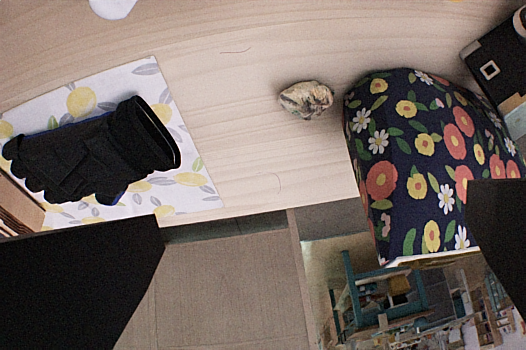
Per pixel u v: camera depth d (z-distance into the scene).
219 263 1.928
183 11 0.169
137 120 0.204
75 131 0.212
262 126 0.263
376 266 3.614
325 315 6.113
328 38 0.198
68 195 0.259
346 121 0.240
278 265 1.890
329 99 0.225
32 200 0.290
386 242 0.171
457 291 7.549
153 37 0.180
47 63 0.176
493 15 0.177
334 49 0.206
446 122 0.197
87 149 0.212
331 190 0.362
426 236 0.174
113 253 0.063
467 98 0.226
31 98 0.195
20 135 0.219
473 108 0.220
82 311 0.053
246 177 0.320
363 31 0.194
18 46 0.157
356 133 0.217
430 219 0.177
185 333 1.723
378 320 2.606
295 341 1.654
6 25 0.141
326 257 3.046
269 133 0.271
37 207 0.297
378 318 2.548
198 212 0.366
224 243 1.991
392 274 2.891
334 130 0.277
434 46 0.206
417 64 0.220
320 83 0.224
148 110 0.226
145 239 0.075
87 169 0.228
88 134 0.209
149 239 0.077
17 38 0.152
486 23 0.184
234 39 0.191
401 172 0.181
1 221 0.238
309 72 0.221
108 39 0.174
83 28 0.162
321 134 0.280
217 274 1.894
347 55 0.211
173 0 0.162
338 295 4.632
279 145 0.286
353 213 2.316
